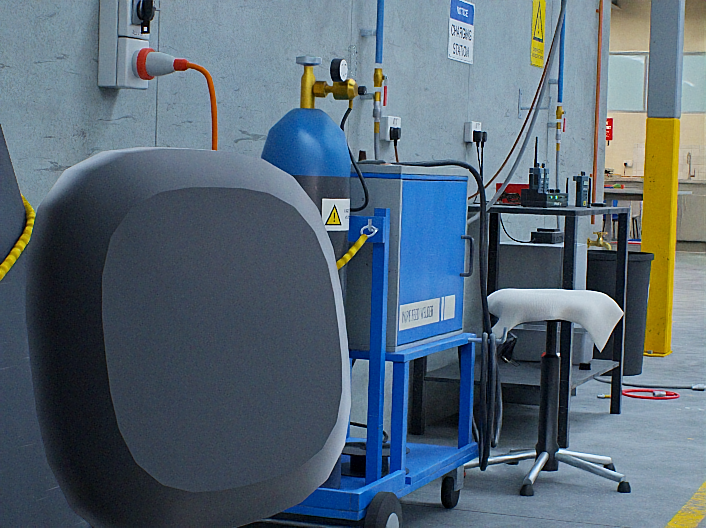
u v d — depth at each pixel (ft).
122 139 11.623
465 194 14.068
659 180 26.710
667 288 26.738
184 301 4.291
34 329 3.967
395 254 12.498
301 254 4.772
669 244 26.699
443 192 13.477
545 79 16.107
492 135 20.584
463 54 19.224
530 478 14.778
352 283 12.634
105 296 4.034
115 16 11.171
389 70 16.848
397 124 16.819
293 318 4.700
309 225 4.825
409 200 12.668
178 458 4.194
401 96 17.240
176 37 12.328
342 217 11.871
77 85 11.000
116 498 4.031
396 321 12.521
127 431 4.042
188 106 12.575
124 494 4.047
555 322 15.425
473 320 20.191
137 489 4.074
